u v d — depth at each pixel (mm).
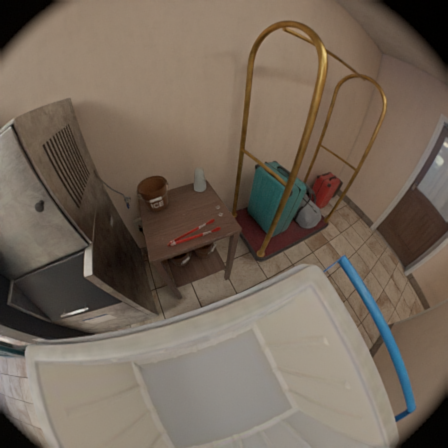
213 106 835
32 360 177
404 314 1029
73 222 422
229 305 381
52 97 353
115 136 719
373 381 192
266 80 781
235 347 909
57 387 197
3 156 142
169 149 947
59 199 349
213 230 833
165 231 847
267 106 951
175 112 778
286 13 352
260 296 394
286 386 705
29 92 238
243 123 910
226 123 962
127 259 923
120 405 413
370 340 969
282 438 355
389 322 1030
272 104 948
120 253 830
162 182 917
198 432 504
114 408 364
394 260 1541
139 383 694
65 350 244
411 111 669
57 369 251
